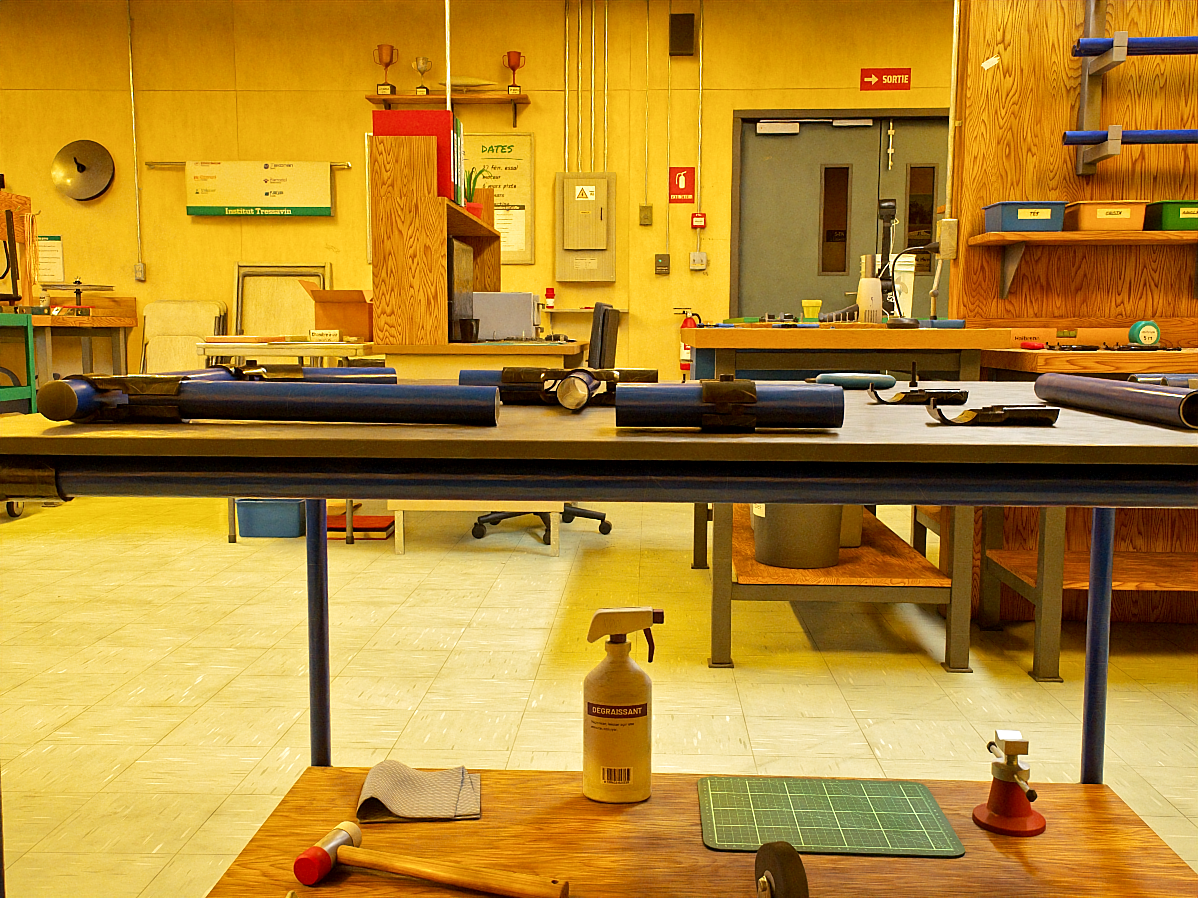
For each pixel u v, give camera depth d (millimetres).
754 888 1272
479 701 2532
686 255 7321
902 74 7146
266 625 3174
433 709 2478
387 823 1434
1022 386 1443
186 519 4917
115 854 1804
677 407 776
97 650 2930
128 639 3033
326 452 737
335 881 1286
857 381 1349
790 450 724
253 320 7403
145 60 7342
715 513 2754
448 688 2622
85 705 2507
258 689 2615
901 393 1114
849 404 1088
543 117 7269
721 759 2198
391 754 2218
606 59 7176
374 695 2572
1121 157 3107
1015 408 846
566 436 755
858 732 2349
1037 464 748
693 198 7281
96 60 7355
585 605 3411
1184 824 1932
